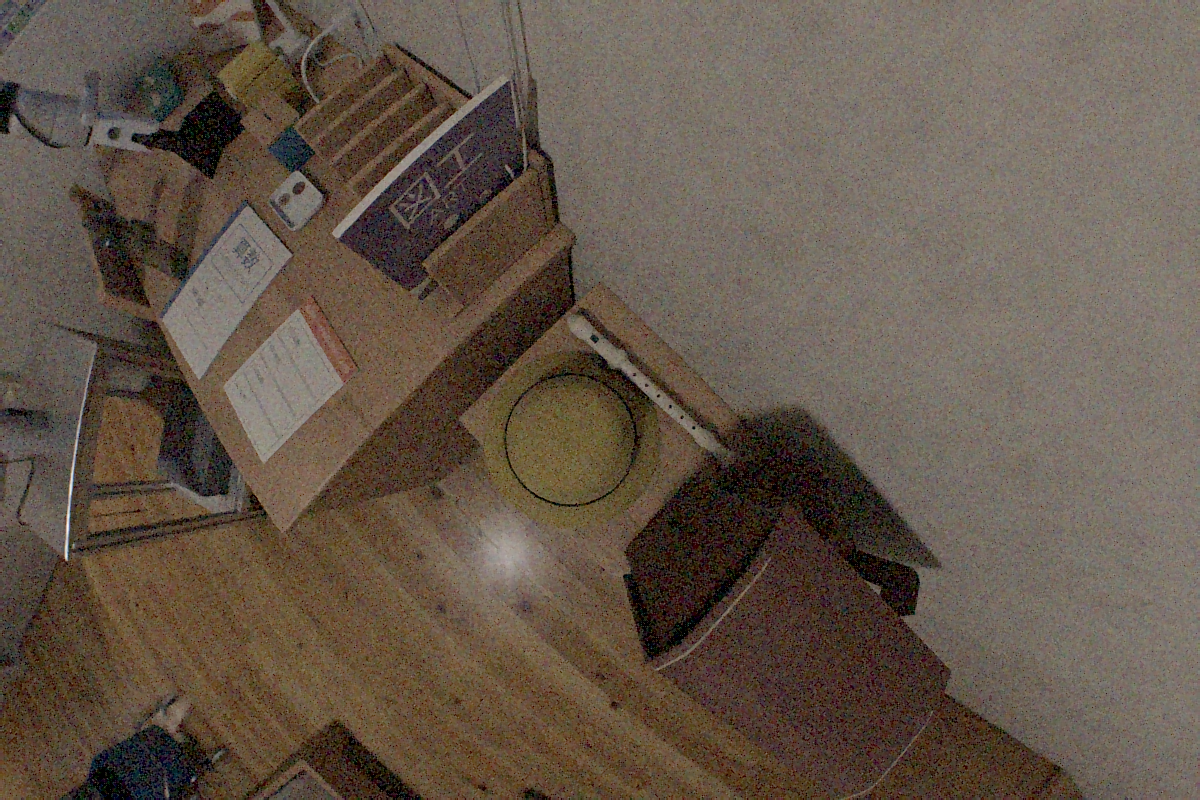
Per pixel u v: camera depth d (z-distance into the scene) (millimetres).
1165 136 53
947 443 253
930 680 261
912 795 625
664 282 457
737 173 239
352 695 1130
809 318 296
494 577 1186
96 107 297
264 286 536
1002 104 94
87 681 1074
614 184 368
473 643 1161
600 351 588
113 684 1085
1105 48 54
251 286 536
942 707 754
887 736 245
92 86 286
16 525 891
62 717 1033
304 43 582
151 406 1236
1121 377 110
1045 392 154
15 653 1039
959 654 515
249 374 523
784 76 159
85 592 1134
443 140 280
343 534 1195
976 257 147
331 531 1195
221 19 549
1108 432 128
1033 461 186
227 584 1165
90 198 529
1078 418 142
